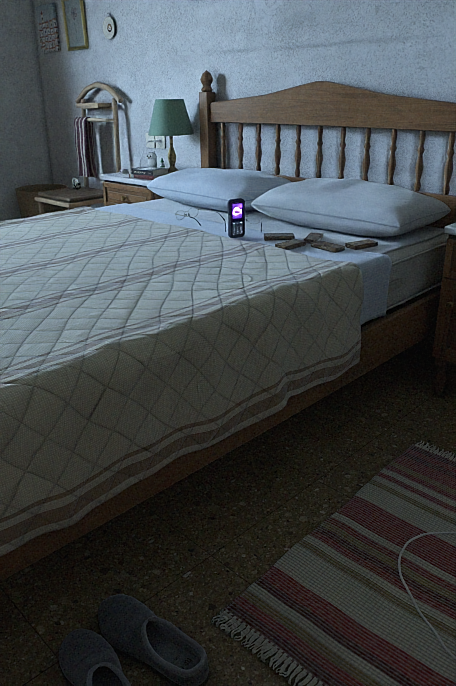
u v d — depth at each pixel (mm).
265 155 2708
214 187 2323
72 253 1791
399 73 2131
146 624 1075
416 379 2143
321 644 1107
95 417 1069
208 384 1251
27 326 1230
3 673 1057
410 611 1174
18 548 1018
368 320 1721
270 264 1641
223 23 2652
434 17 1977
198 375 1233
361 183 2117
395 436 1793
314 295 1457
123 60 3237
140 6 3011
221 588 1249
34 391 976
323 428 1844
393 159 2192
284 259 1684
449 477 1587
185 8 2791
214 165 2912
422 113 2050
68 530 1090
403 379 2145
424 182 2190
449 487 1547
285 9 2395
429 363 2267
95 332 1193
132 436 1134
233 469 1651
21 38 3745
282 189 2138
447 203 2083
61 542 1085
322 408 1960
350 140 2365
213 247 1829
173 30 2892
